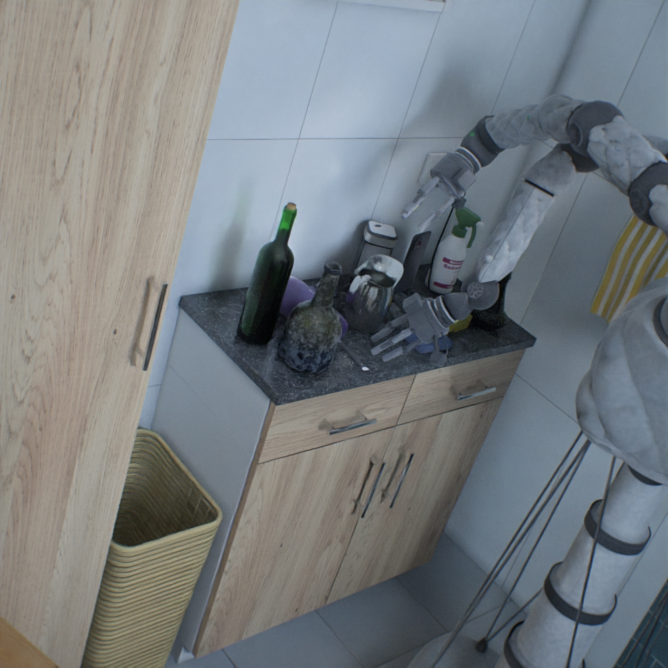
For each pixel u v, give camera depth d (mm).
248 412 2039
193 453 2213
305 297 2149
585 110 1753
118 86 1379
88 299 1557
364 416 2149
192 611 2302
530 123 1907
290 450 2087
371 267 2244
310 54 2011
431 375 2276
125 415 1757
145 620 2147
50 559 1847
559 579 2044
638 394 1698
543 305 2704
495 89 2442
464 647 2447
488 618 2826
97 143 1409
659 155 1683
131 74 1381
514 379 2810
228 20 1432
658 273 2333
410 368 2183
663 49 2354
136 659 2222
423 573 2906
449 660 2397
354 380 2073
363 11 2036
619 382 1707
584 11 2490
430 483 2574
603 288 2457
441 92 2323
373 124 2240
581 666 2148
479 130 2080
